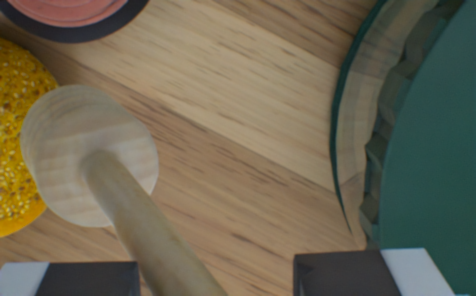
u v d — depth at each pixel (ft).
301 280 0.334
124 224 0.416
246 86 1.257
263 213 1.296
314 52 1.257
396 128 0.905
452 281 0.944
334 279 0.334
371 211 0.949
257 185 1.287
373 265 0.346
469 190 0.926
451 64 0.897
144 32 1.229
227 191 1.285
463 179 0.923
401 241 0.930
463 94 0.905
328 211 1.305
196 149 1.268
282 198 1.295
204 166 1.274
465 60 0.898
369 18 1.233
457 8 0.890
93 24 1.098
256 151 1.277
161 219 0.407
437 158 0.915
